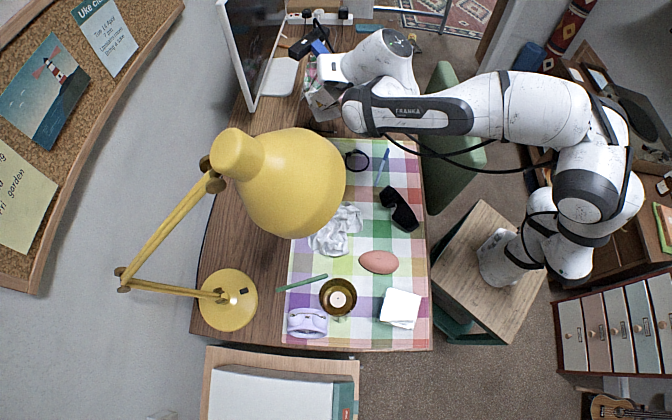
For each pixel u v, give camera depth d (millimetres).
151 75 468
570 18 1311
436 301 1182
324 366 690
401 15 2565
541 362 1187
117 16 326
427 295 662
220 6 414
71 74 268
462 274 875
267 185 264
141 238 484
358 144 860
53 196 266
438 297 1132
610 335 863
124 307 421
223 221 742
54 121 253
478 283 861
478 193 1640
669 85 829
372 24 1162
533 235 626
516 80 331
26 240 221
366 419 1102
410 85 510
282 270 687
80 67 280
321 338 616
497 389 1142
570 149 332
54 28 224
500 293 844
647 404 793
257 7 584
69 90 270
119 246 418
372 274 686
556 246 531
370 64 499
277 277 679
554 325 1272
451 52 2297
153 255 524
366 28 1144
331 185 297
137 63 401
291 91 815
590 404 1048
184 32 554
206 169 266
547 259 582
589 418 1012
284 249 712
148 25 410
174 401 544
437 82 818
